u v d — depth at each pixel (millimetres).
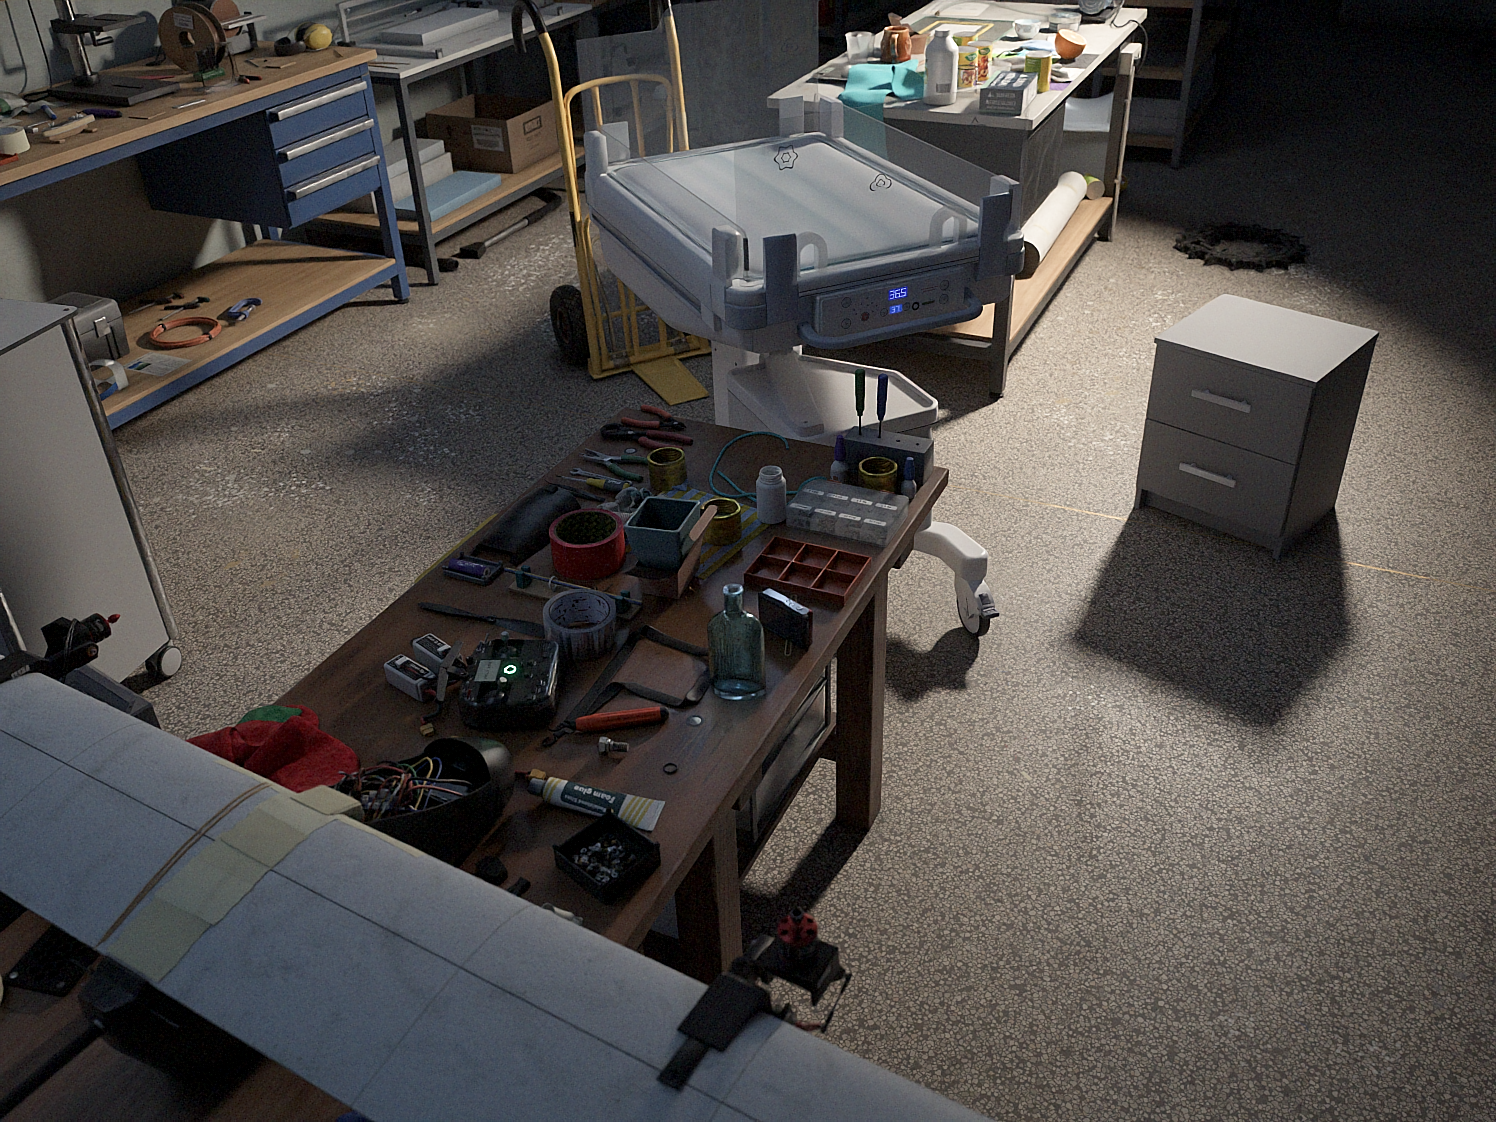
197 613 3196
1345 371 3088
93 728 1443
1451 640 2940
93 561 2703
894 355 4333
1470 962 2198
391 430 3993
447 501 3617
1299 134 6336
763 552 1989
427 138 5820
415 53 4738
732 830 1798
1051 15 4456
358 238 5506
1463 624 2989
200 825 1298
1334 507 3435
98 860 1279
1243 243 5106
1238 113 6689
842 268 2360
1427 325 4393
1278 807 2518
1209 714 2754
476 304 4836
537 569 1997
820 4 8311
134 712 2111
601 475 2232
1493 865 2376
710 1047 1040
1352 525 3358
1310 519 3317
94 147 3514
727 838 1787
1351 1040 2078
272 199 4242
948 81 3651
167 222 4645
